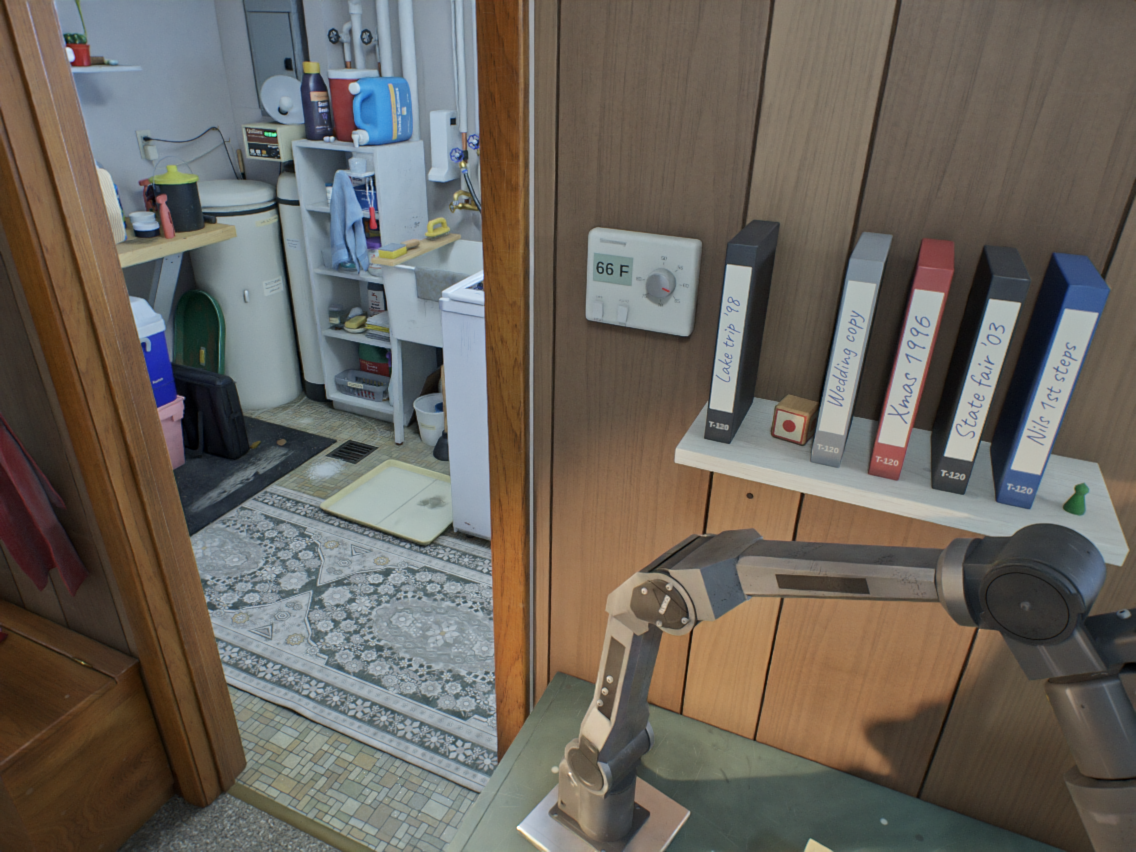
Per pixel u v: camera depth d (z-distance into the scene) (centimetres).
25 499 140.4
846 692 91.8
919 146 65.1
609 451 91.5
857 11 62.9
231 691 215.3
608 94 74.1
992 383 59.5
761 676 96.2
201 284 349.3
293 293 362.4
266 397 374.3
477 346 241.9
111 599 159.7
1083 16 57.2
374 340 346.8
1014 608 44.2
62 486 148.7
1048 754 84.0
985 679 83.4
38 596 173.7
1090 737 43.2
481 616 244.7
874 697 90.4
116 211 147.9
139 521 148.3
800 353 76.9
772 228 68.5
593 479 94.3
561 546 101.1
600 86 74.1
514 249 84.0
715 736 101.3
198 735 175.2
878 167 67.0
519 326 87.9
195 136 352.5
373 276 333.2
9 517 145.6
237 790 186.9
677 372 83.4
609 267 79.5
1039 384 58.1
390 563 268.1
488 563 268.8
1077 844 87.2
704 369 82.0
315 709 209.1
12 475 135.5
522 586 105.4
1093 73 58.3
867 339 62.2
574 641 107.5
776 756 98.6
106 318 132.1
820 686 93.0
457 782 190.0
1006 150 62.6
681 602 61.8
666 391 85.0
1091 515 61.8
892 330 72.3
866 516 81.2
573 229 81.5
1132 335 64.4
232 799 185.1
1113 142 59.6
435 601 250.7
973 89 61.9
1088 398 67.7
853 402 64.7
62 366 130.0
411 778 191.5
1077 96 59.3
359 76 307.2
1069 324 55.6
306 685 216.7
